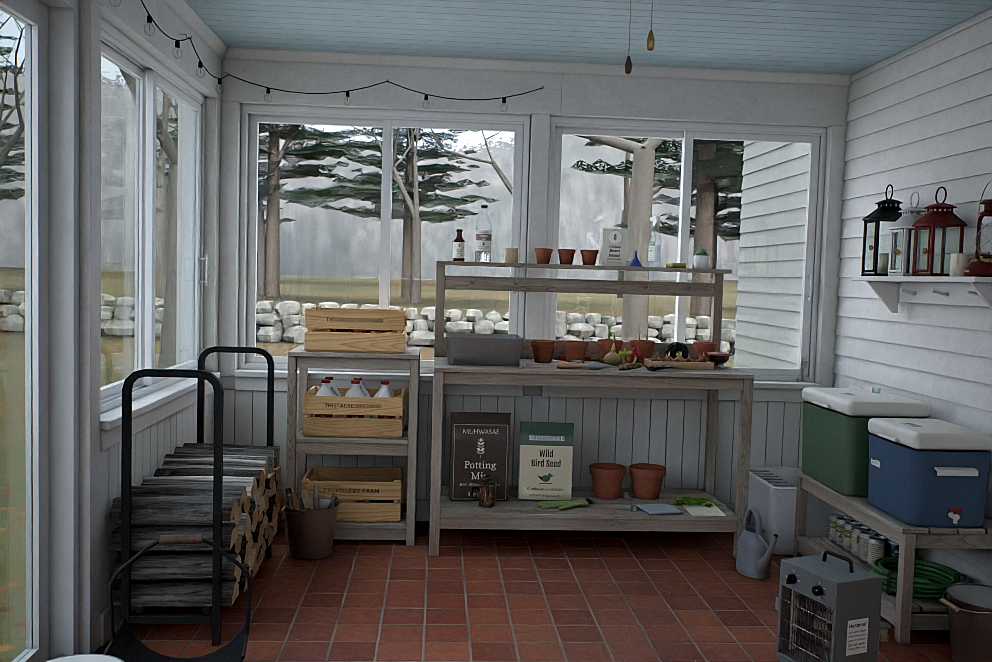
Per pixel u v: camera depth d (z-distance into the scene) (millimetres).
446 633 3238
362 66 4541
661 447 4762
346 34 4144
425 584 3749
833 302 4765
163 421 3704
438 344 4568
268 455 3782
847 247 4669
